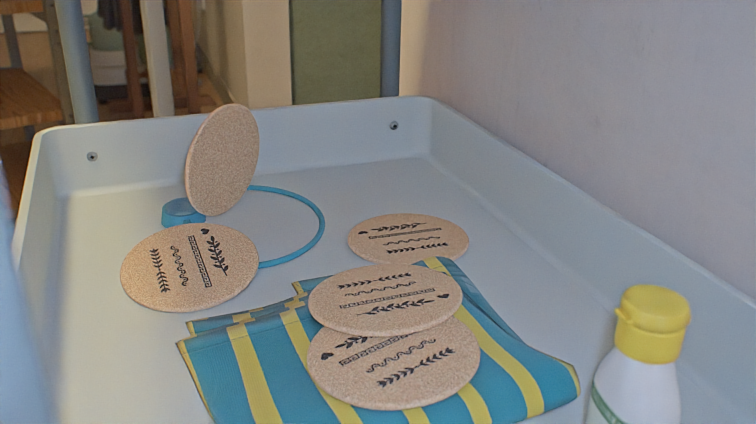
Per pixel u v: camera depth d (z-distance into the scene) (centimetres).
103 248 56.6
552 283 52.8
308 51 200.8
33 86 161.4
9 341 11.8
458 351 40.2
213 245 53.9
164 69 96.7
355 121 73.2
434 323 42.0
